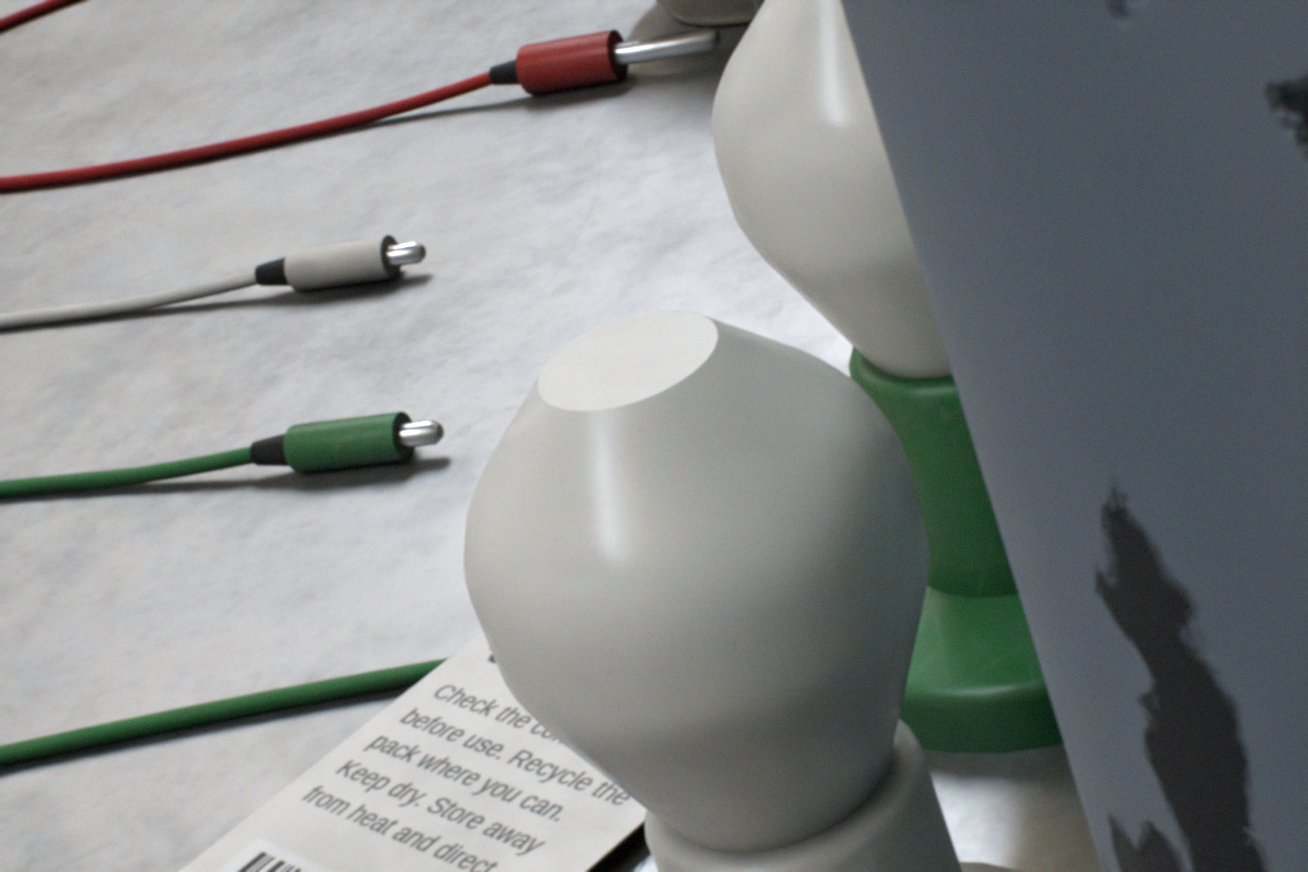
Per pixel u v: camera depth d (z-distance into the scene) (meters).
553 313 0.702
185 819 0.561
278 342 0.735
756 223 0.479
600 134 0.787
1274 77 0.108
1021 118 0.122
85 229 0.842
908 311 0.479
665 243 0.716
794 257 0.476
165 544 0.661
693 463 0.366
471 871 0.512
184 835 0.557
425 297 0.732
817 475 0.369
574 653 0.370
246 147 0.854
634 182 0.753
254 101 0.890
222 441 0.697
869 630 0.374
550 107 0.814
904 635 0.382
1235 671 0.130
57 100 0.947
